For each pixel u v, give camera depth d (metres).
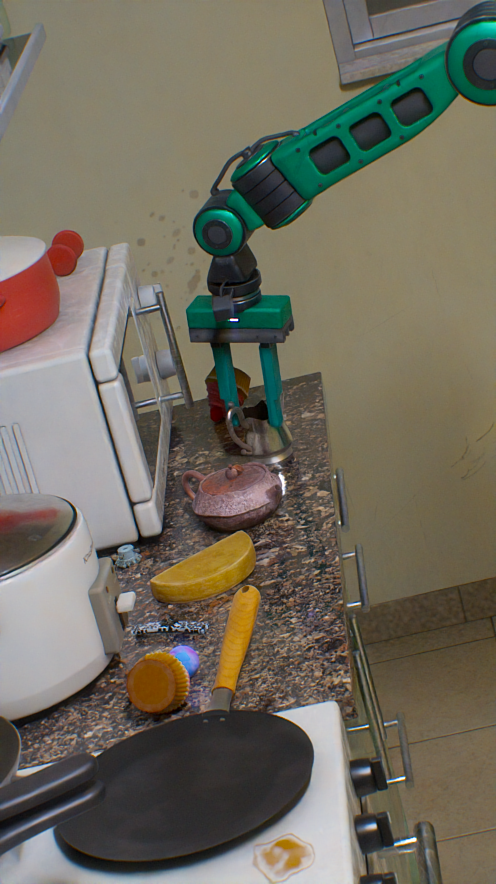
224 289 2.696
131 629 2.466
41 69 3.798
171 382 4.018
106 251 2.976
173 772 2.106
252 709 2.220
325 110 3.833
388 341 3.995
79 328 2.659
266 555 2.564
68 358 2.571
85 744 2.237
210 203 2.664
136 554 2.636
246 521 2.631
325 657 2.287
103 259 2.934
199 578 2.484
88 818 2.061
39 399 2.587
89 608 2.320
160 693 2.222
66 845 2.052
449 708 3.909
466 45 2.479
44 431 2.603
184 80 3.809
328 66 3.804
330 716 2.158
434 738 3.830
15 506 2.386
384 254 3.933
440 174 3.879
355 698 2.221
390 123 2.550
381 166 3.872
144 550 2.665
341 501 2.902
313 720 2.159
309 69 3.806
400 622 4.198
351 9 3.871
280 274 3.944
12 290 2.625
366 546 4.147
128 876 1.974
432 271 3.946
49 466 2.619
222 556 2.519
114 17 3.767
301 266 3.939
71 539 2.303
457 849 3.483
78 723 2.284
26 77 1.757
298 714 2.178
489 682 3.961
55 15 3.764
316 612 2.391
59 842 2.060
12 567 2.251
